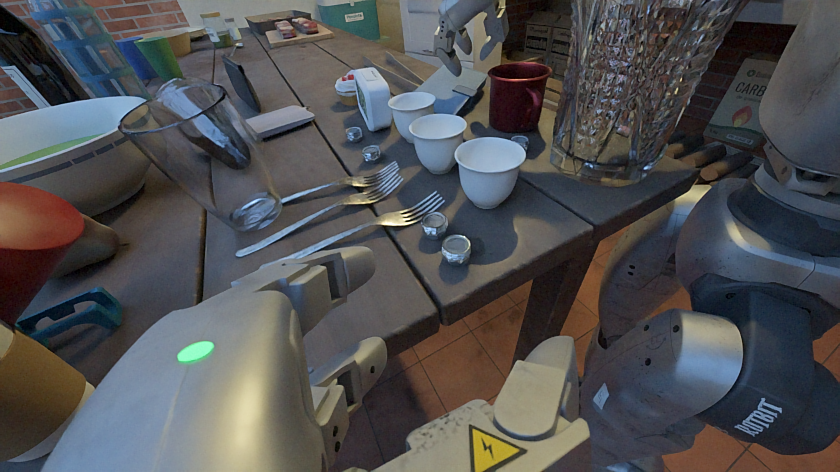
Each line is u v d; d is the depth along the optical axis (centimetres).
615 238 128.9
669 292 47.0
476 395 87.3
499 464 5.8
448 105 50.4
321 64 89.6
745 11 106.7
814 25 20.9
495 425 7.1
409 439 6.7
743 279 26.5
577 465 6.1
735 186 31.5
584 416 39.3
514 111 43.2
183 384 5.1
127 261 31.0
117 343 23.9
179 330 6.7
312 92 69.5
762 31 166.0
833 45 18.7
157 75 94.2
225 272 28.7
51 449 18.2
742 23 171.5
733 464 71.6
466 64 221.6
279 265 13.1
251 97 59.2
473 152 32.8
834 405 22.3
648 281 47.2
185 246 32.1
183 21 234.3
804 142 20.1
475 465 5.9
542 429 6.6
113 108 44.4
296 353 7.1
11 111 218.0
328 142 49.4
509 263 26.8
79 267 29.4
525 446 6.2
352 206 35.0
